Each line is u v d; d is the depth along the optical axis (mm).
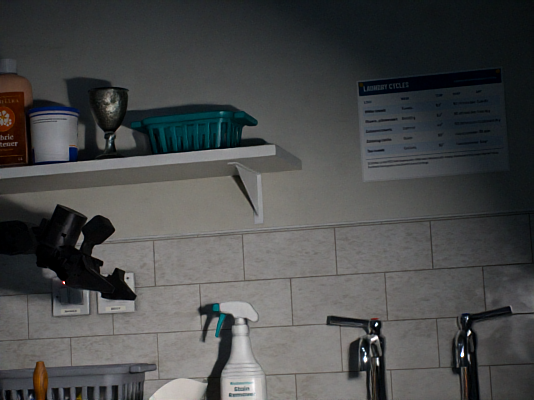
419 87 2489
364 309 2461
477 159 2445
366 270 2469
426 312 2431
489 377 2388
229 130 2403
